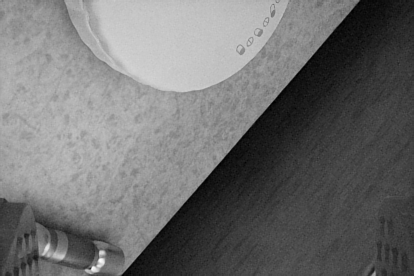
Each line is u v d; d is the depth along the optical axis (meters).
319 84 0.393
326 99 0.384
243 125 0.359
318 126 0.376
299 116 0.385
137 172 0.326
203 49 0.282
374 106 0.369
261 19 0.298
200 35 0.278
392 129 0.357
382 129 0.359
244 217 0.360
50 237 0.293
